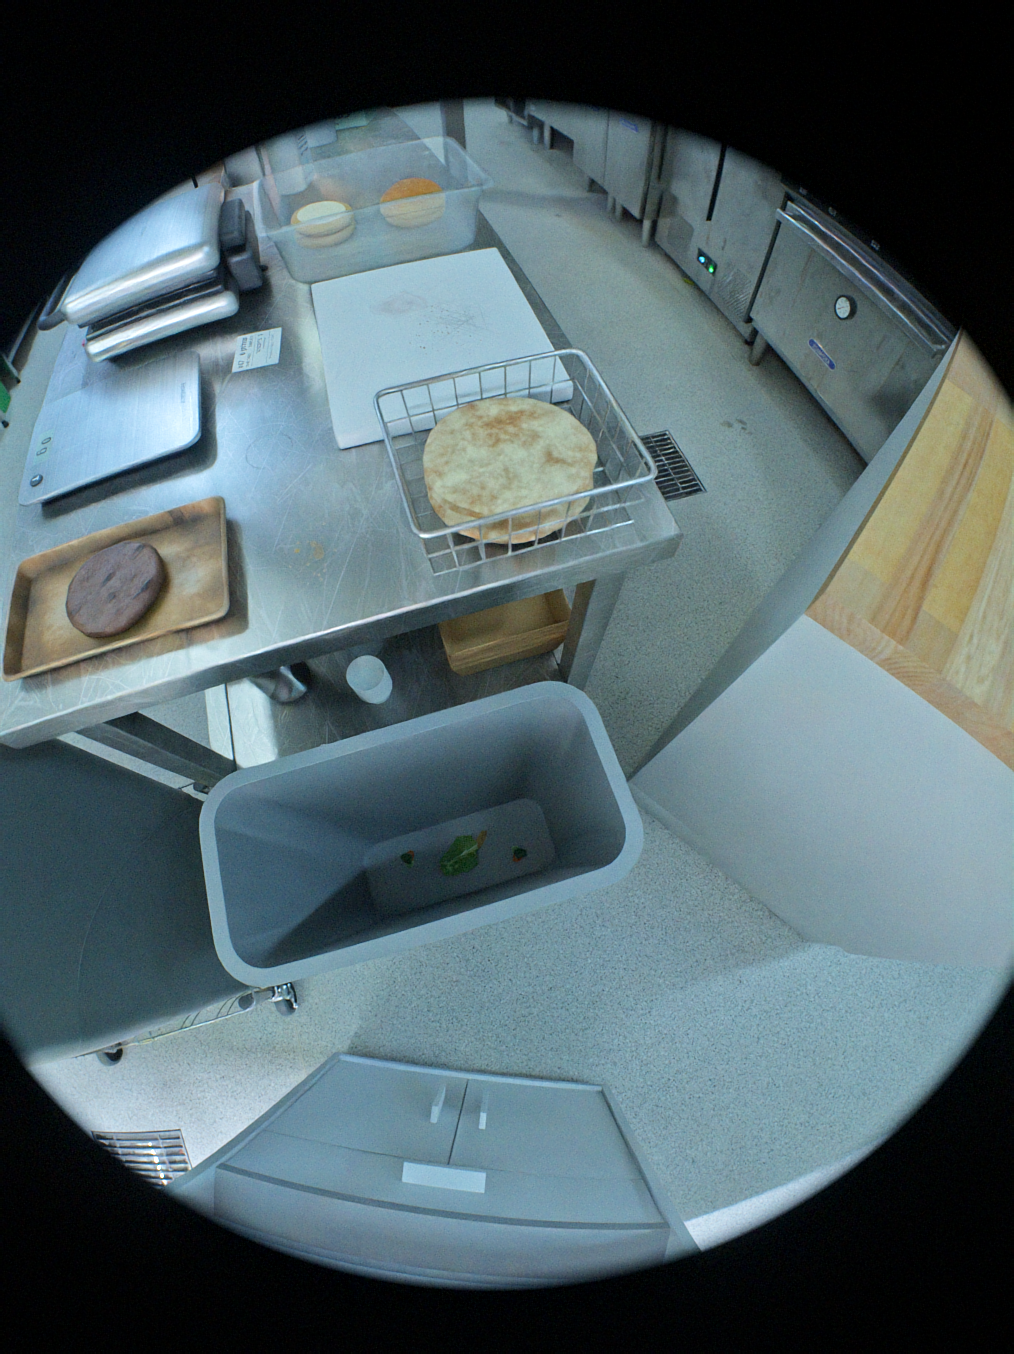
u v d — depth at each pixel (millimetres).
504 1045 1098
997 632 411
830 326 1380
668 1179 976
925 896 653
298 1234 501
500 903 618
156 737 633
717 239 1756
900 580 433
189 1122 1043
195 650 464
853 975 1110
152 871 816
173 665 459
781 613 664
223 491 533
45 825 607
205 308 612
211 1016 1131
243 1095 1067
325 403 576
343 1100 826
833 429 1727
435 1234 505
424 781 914
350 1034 1114
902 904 715
